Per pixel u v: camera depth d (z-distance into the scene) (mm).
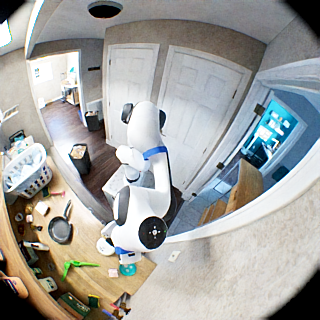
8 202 392
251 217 183
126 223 217
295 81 150
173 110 1323
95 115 2578
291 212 91
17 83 813
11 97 826
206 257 243
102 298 271
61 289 209
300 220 63
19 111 1113
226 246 208
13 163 508
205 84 956
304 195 78
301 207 74
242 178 1239
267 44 375
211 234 303
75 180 1800
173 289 209
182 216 1733
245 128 855
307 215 54
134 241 174
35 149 702
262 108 666
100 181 1923
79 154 1653
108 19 684
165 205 289
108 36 1072
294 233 61
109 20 718
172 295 181
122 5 411
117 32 984
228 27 477
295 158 1096
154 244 176
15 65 580
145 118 353
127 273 447
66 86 3258
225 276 125
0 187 243
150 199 273
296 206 86
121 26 903
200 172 1505
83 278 342
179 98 1198
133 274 454
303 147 919
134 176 832
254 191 1106
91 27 857
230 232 237
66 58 3312
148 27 812
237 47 569
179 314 88
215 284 124
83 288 285
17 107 1010
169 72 1070
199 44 733
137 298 281
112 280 392
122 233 210
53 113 3281
